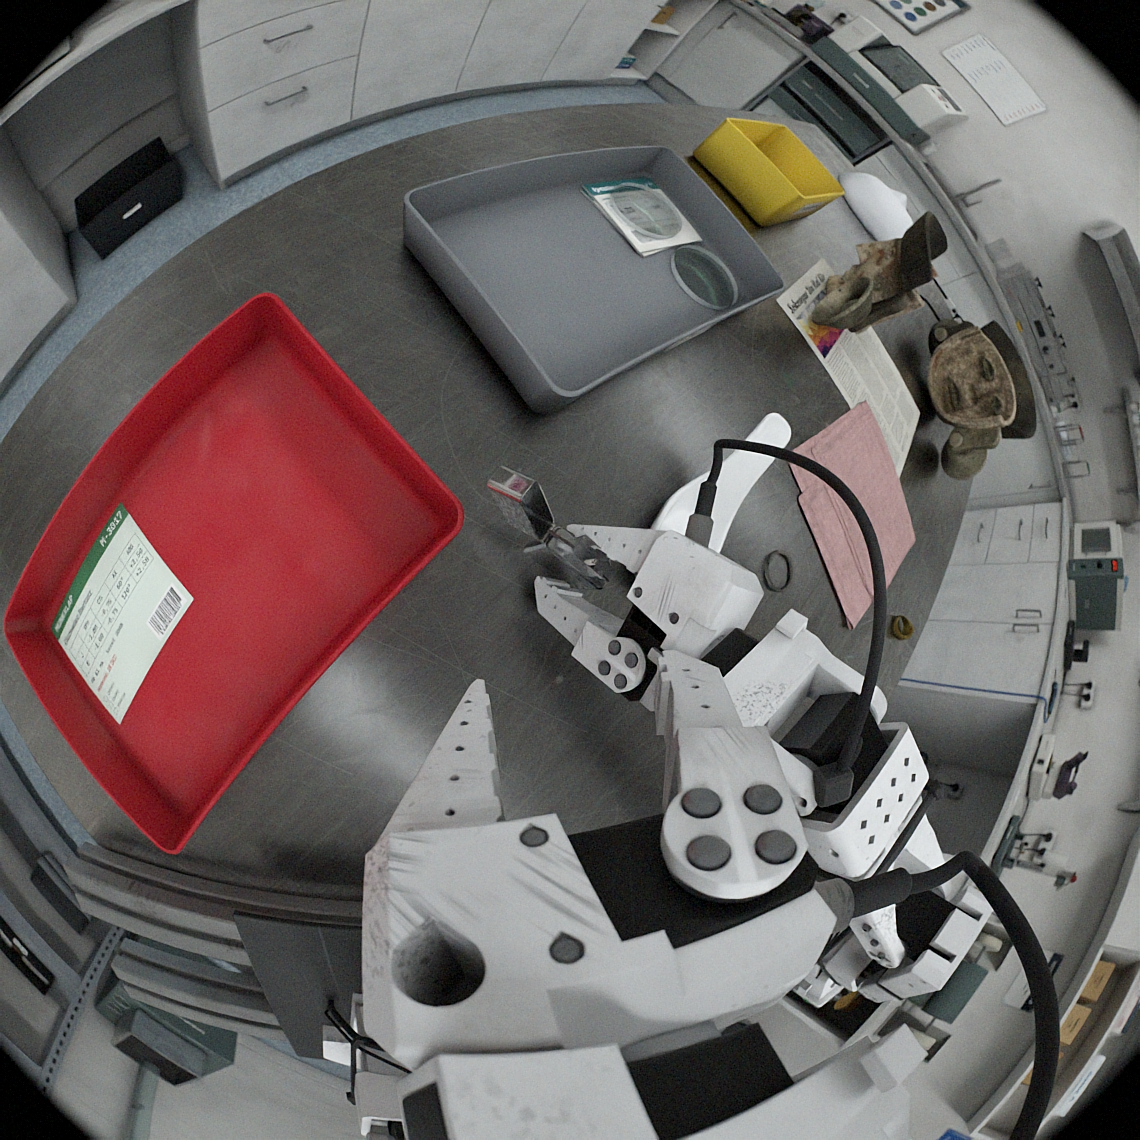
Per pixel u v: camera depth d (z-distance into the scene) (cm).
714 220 29.5
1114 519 131.1
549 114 26.9
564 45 90.0
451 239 23.8
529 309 25.8
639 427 29.0
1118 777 65.9
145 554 17.2
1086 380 111.2
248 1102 37.5
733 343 32.6
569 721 26.9
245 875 18.7
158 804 15.6
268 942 15.1
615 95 137.0
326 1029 15.0
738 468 27.6
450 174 23.9
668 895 5.4
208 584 19.0
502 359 24.0
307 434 21.1
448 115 107.3
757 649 15.9
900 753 12.7
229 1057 42.0
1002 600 138.7
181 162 66.3
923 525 44.4
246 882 18.7
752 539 32.5
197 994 12.4
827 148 48.0
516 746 25.7
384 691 23.0
